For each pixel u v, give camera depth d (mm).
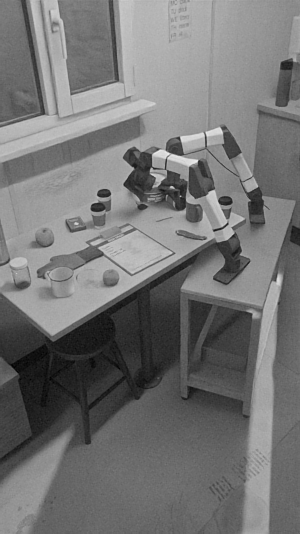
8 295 1835
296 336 2680
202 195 1914
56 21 1837
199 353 2384
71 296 1824
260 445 2156
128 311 2860
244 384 2230
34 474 2069
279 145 3067
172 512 1933
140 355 2583
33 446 2171
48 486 2026
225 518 1913
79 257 2000
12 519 1928
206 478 2039
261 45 2833
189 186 1914
